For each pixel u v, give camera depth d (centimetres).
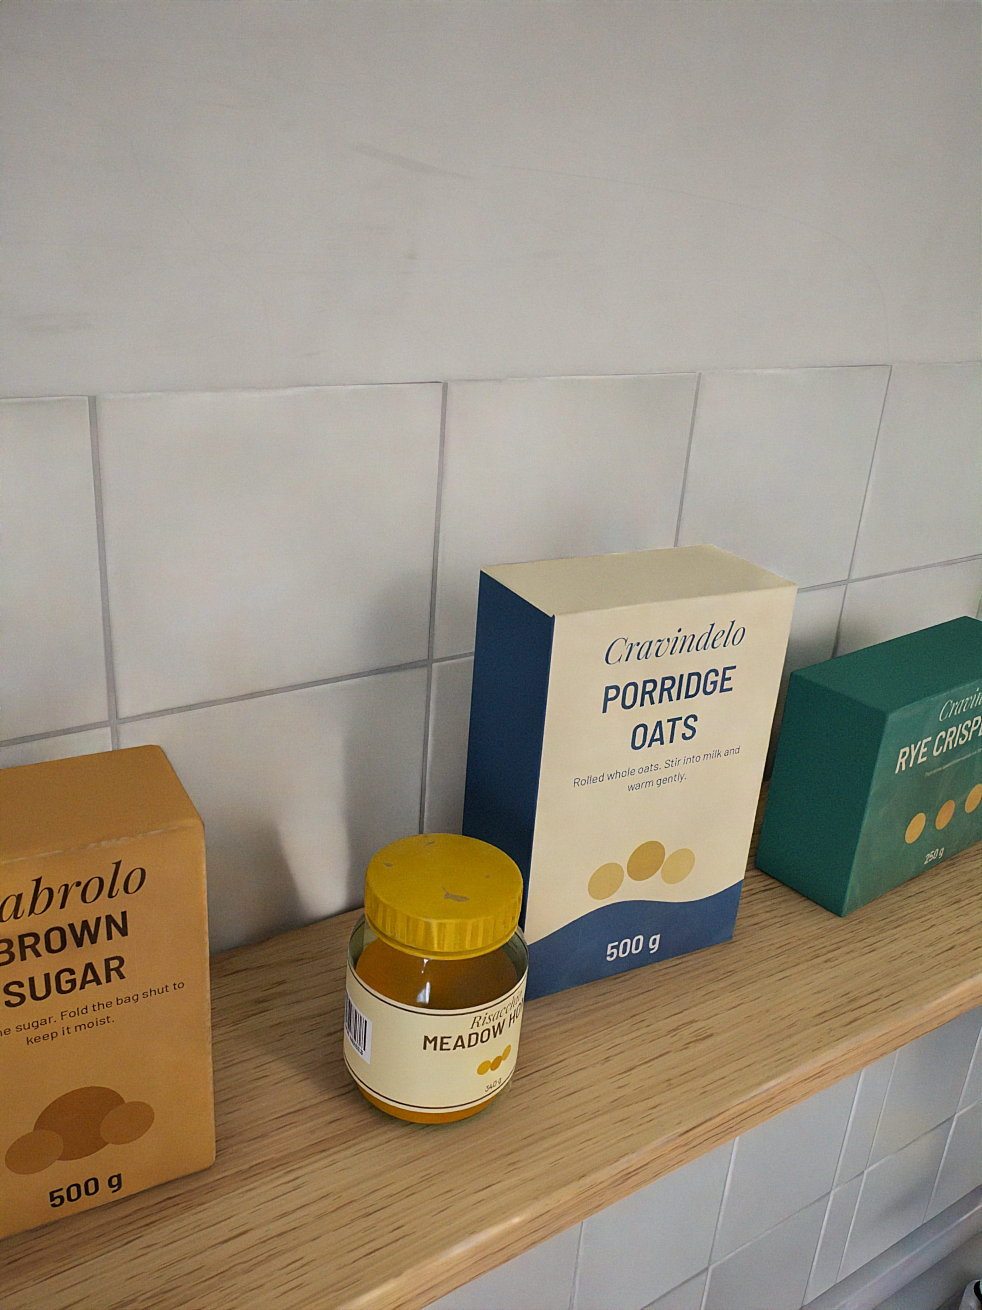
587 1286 84.2
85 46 37.5
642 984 52.6
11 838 33.8
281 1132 43.0
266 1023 48.5
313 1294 36.9
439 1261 38.5
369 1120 43.9
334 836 55.0
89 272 40.1
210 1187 40.5
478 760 50.7
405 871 42.6
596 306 53.0
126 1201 39.7
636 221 52.5
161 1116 39.0
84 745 46.0
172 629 46.3
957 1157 116.6
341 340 46.4
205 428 44.0
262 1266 37.7
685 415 57.9
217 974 51.2
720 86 52.4
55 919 34.2
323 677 51.3
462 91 45.4
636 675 46.4
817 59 55.0
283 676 50.1
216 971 51.4
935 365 67.8
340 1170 41.6
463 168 46.7
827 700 56.5
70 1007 35.6
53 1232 38.4
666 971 53.6
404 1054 41.8
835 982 53.7
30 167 37.9
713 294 56.7
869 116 58.2
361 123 43.6
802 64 54.6
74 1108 37.2
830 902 58.9
